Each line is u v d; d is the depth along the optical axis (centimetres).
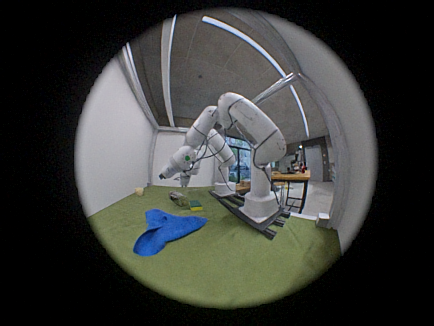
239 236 14.1
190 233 13.7
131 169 23.3
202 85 94.6
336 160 6.2
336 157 6.2
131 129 19.8
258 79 76.9
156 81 50.4
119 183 11.4
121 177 13.6
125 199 12.0
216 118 29.1
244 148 309.9
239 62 49.8
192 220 18.0
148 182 44.5
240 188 216.0
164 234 8.6
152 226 8.6
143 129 33.4
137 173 30.0
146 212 13.3
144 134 36.5
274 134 14.9
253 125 15.9
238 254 7.6
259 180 23.5
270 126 15.1
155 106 109.2
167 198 34.1
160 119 152.1
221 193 47.5
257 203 20.6
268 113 170.2
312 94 8.4
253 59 40.7
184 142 30.8
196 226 16.4
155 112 121.5
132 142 23.2
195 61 43.0
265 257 5.2
